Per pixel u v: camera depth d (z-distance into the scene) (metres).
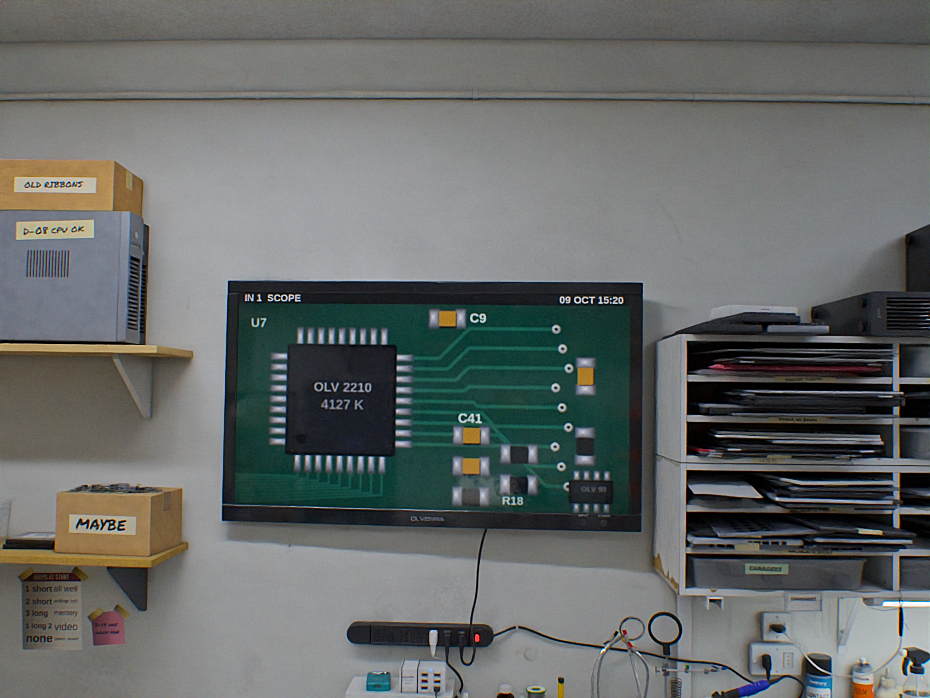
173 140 2.496
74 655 2.435
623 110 2.458
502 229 2.453
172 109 2.500
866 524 2.045
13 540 2.266
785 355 2.173
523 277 2.445
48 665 2.436
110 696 2.426
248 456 2.401
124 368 2.271
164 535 2.298
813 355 2.150
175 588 2.435
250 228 2.476
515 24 2.376
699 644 2.382
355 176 2.474
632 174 2.449
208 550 2.437
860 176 2.428
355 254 2.463
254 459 2.399
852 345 2.174
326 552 2.426
